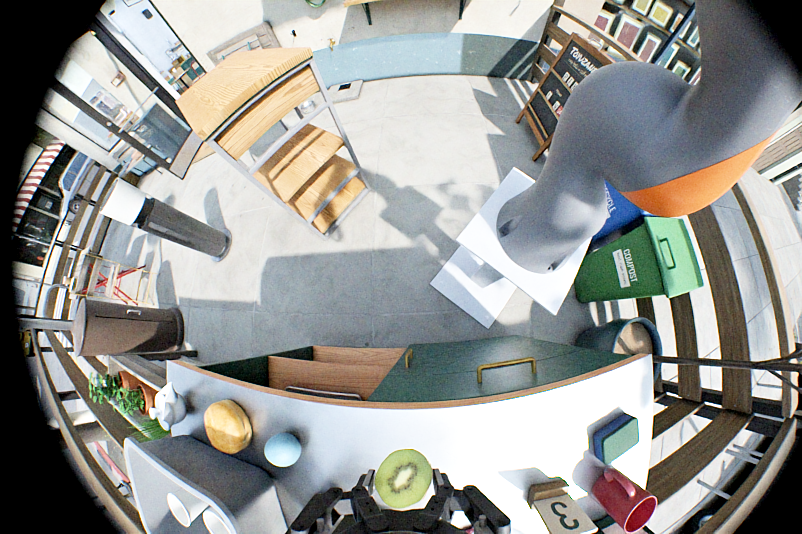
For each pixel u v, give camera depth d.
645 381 0.253
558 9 0.945
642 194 0.172
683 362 0.417
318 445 0.245
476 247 0.501
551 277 0.474
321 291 1.184
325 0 0.933
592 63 0.730
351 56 1.557
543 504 0.176
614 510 0.129
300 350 0.880
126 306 0.652
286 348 1.075
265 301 1.165
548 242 0.378
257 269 1.235
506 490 0.214
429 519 0.066
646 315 0.891
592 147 0.191
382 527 0.058
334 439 0.250
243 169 0.559
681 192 0.126
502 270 0.483
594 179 0.258
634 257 0.670
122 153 1.303
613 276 0.809
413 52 1.605
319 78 0.577
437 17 1.245
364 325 1.123
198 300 1.161
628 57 0.635
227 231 1.323
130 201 0.491
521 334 1.086
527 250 0.432
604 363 0.318
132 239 1.422
